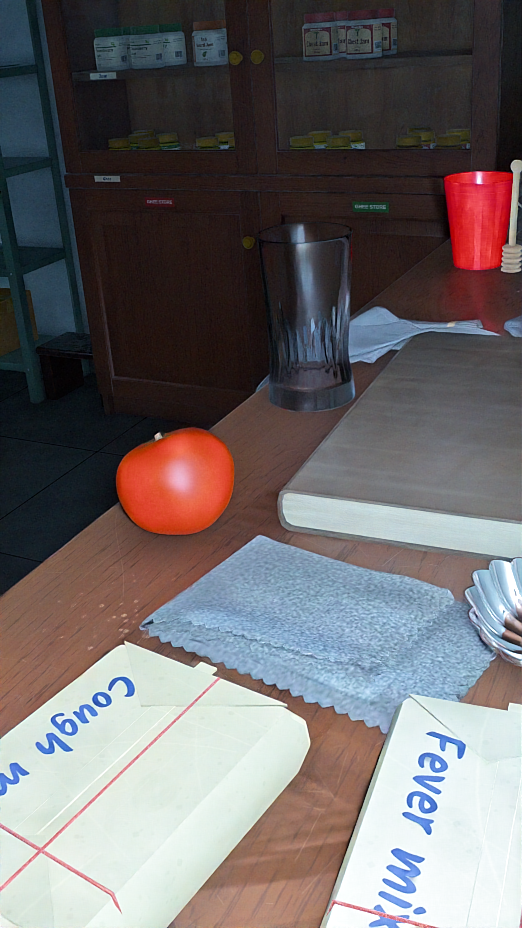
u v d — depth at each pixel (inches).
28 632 17.42
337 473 20.34
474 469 20.09
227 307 109.52
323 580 17.88
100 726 13.19
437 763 12.13
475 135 89.31
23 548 94.85
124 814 11.69
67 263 132.98
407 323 31.26
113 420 123.95
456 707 13.02
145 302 114.37
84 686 14.02
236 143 100.45
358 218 98.15
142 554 19.71
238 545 19.76
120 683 14.03
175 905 11.41
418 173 93.23
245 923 11.49
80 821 11.63
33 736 13.09
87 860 11.07
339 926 10.05
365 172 95.56
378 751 14.02
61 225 130.70
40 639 17.19
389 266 98.66
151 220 109.33
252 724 13.03
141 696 13.66
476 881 10.43
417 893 10.36
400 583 17.58
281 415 26.01
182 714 13.22
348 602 17.13
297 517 20.15
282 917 11.53
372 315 32.14
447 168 91.77
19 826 11.59
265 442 24.45
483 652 15.85
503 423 22.15
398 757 12.27
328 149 96.42
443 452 20.94
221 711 13.32
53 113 125.60
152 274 112.23
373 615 16.74
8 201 120.48
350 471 20.39
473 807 11.42
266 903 11.73
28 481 108.88
